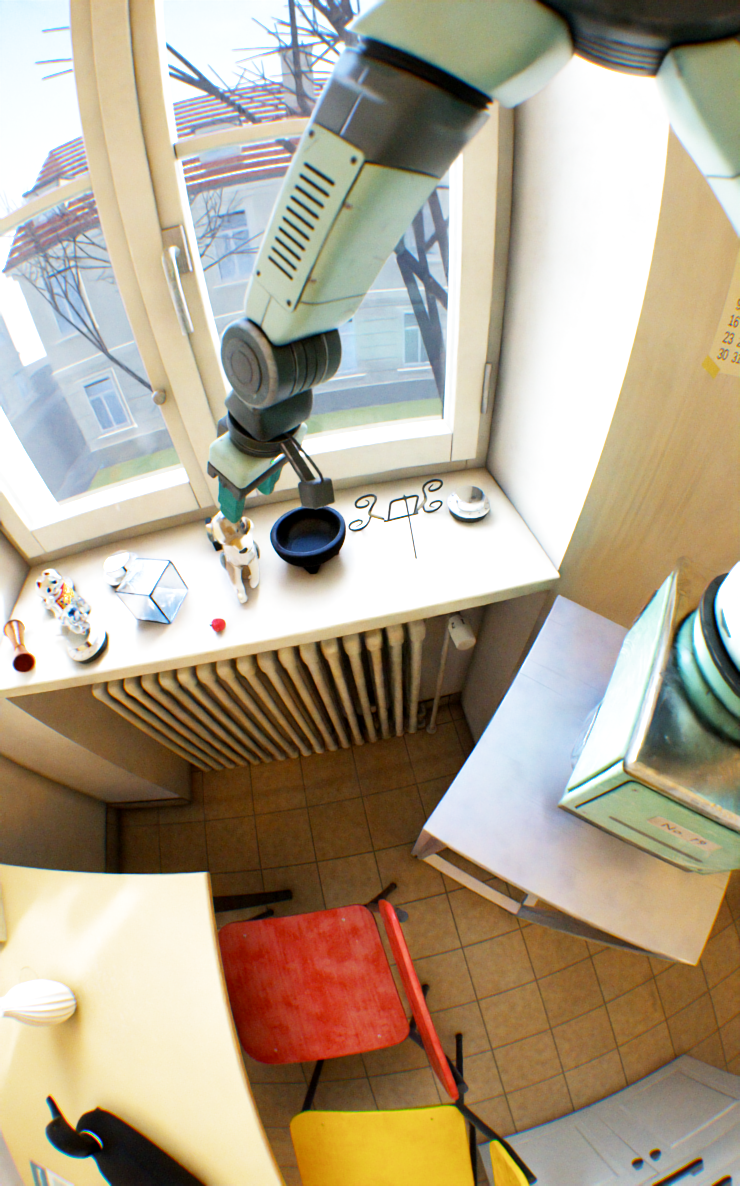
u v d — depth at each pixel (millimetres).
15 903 444
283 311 204
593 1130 350
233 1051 340
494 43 53
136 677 752
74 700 806
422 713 1301
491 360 653
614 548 637
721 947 757
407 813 1259
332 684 1089
